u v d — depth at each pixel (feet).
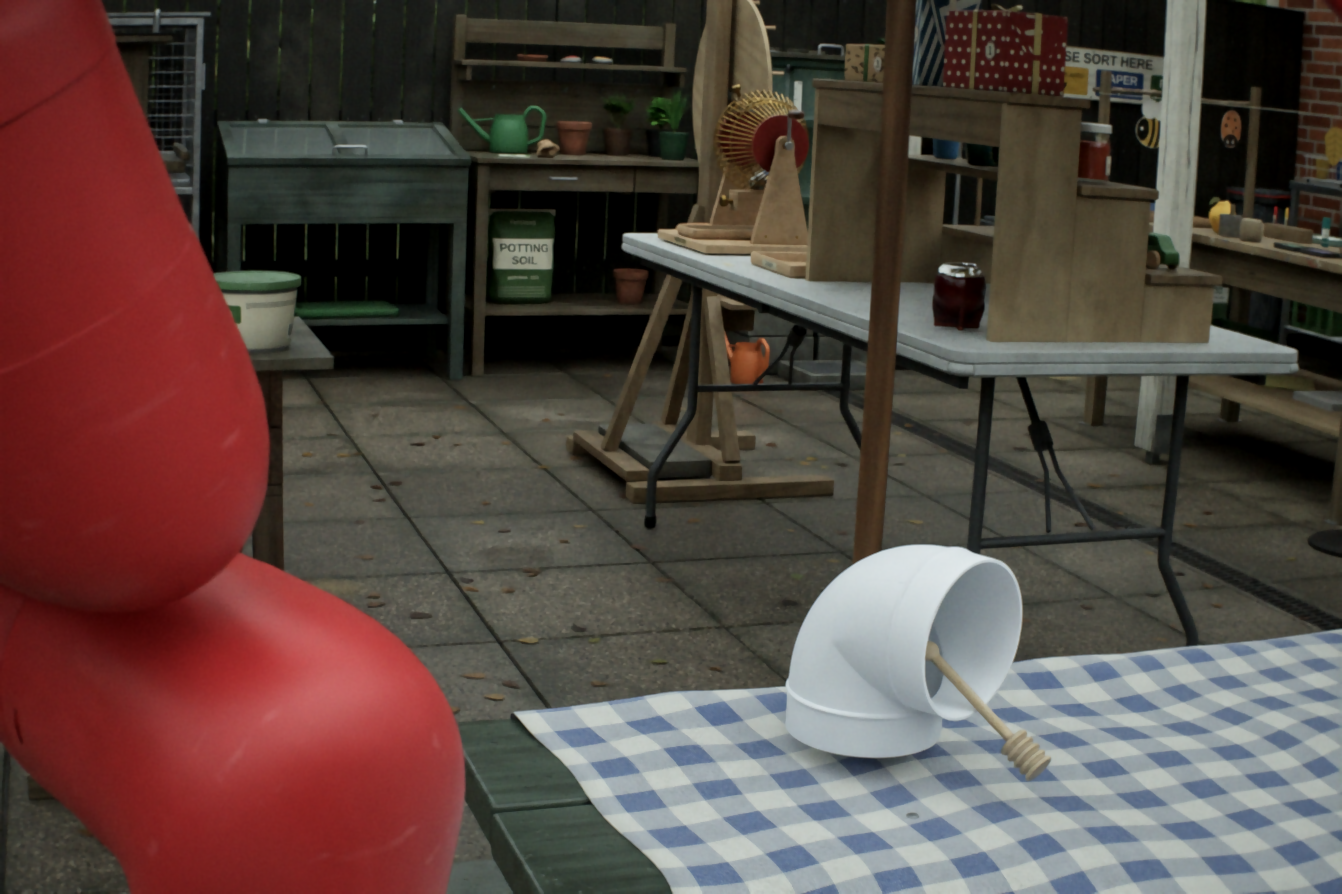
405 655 1.461
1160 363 9.655
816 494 16.111
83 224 1.165
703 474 15.992
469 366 22.004
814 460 17.579
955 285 9.887
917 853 3.134
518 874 3.054
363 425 18.248
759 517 15.251
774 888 2.976
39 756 1.535
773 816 3.279
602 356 23.142
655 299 22.939
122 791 1.382
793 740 3.663
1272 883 3.007
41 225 1.143
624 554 13.912
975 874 3.051
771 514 15.373
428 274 22.224
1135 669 4.111
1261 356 9.882
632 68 22.215
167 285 1.236
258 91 21.552
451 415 18.955
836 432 18.999
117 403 1.213
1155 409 17.939
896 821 3.273
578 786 3.384
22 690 1.545
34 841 8.190
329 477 15.951
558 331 23.634
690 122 23.570
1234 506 16.440
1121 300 9.808
